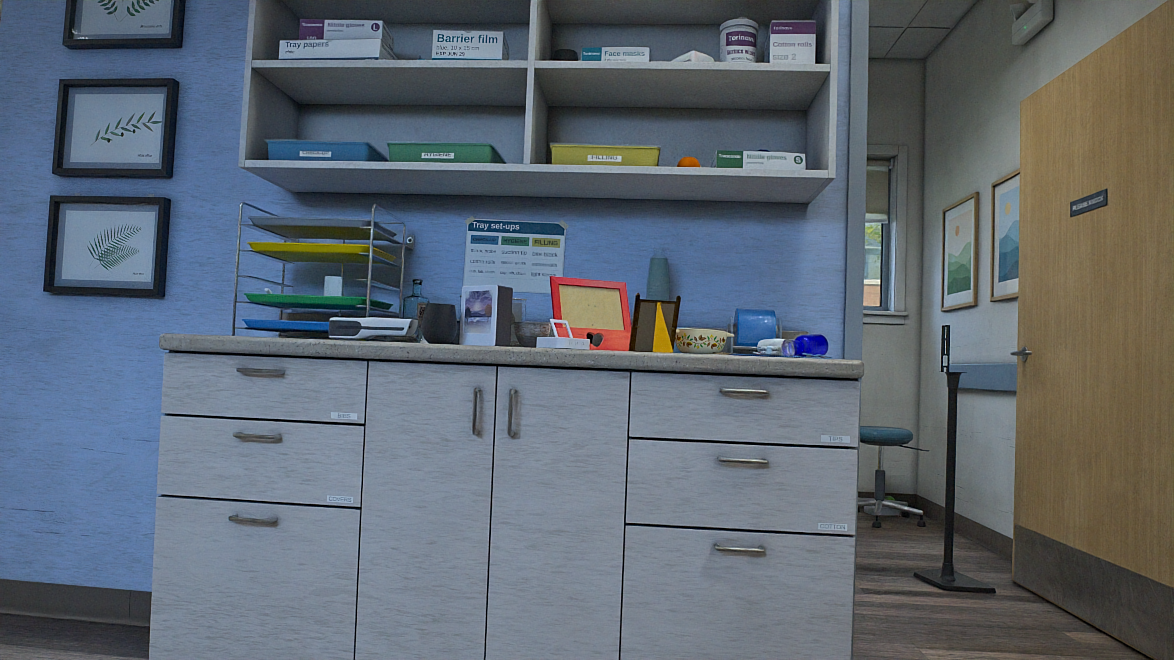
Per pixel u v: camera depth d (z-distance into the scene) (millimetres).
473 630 1726
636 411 1718
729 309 2304
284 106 2327
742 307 2301
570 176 2083
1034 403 3224
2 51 2534
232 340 1778
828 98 2007
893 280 5235
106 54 2502
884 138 5264
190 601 1781
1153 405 2468
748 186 2112
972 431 4299
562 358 1715
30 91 2519
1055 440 3049
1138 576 2500
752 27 2129
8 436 2473
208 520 1786
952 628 2699
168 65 2483
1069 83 3030
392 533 1750
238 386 1794
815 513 1677
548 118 2361
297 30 2388
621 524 1709
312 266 2413
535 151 2134
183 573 1786
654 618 1695
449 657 1727
